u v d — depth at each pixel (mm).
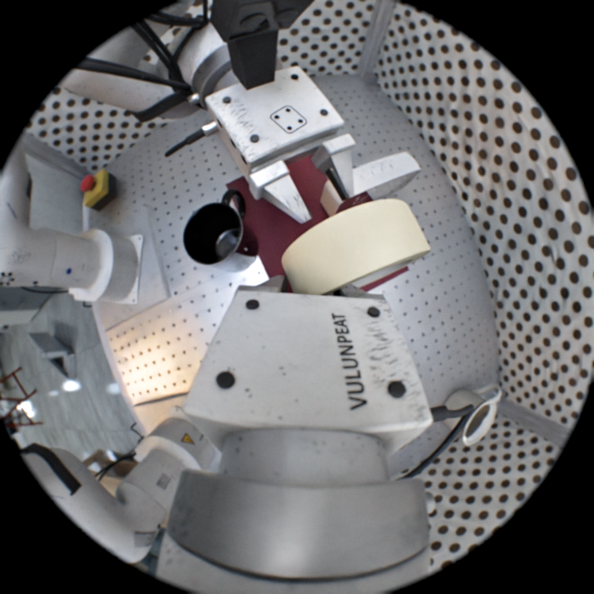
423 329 335
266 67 83
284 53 256
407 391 57
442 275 335
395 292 336
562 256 130
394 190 319
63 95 101
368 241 108
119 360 343
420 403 53
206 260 287
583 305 98
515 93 78
